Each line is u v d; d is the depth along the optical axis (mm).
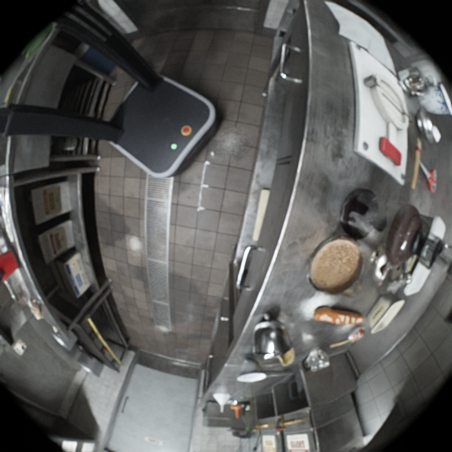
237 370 416
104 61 453
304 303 280
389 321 258
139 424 691
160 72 673
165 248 1148
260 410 500
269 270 252
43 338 530
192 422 958
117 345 1714
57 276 812
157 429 712
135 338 1724
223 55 627
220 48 598
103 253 1200
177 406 1164
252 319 298
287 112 270
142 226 1091
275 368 417
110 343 1687
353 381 271
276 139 663
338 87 135
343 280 172
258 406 529
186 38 541
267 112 614
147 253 1171
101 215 1067
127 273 1262
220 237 1103
